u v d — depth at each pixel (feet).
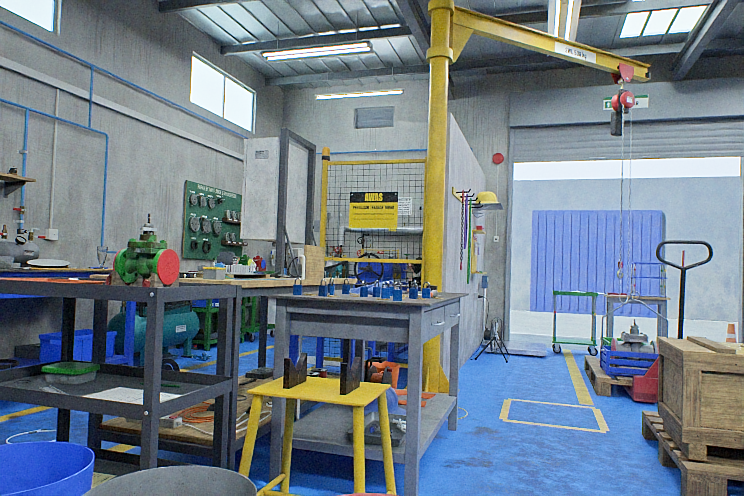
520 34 14.593
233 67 22.059
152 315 5.006
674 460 7.863
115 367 6.918
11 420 9.870
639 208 42.575
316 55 18.683
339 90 25.492
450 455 8.780
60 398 5.310
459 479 7.772
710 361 7.543
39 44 13.556
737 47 18.957
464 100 23.661
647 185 42.467
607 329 20.880
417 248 24.037
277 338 7.459
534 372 16.545
